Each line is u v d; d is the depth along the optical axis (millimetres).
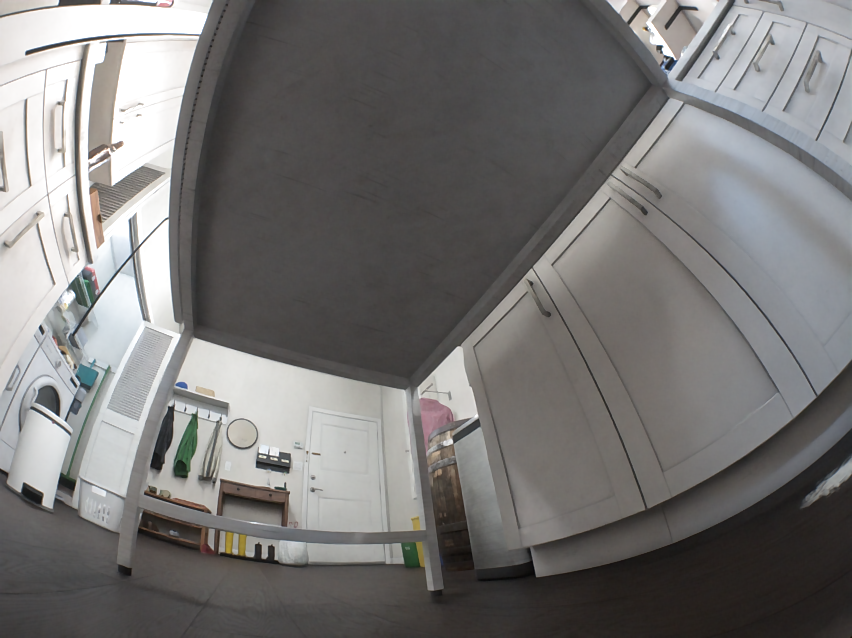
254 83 403
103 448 1385
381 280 795
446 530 1387
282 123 475
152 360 2177
